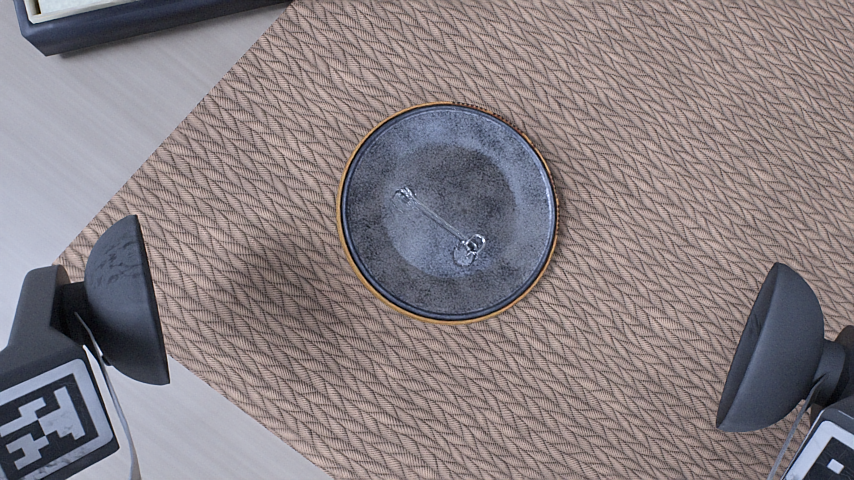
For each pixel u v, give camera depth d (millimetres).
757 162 200
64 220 165
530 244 175
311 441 164
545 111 190
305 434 164
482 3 192
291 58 179
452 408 171
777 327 102
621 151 192
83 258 161
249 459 164
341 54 182
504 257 174
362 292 172
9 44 170
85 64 173
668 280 188
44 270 110
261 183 172
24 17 156
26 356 86
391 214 171
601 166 190
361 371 169
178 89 176
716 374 186
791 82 207
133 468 78
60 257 160
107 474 158
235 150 172
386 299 165
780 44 208
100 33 165
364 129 179
